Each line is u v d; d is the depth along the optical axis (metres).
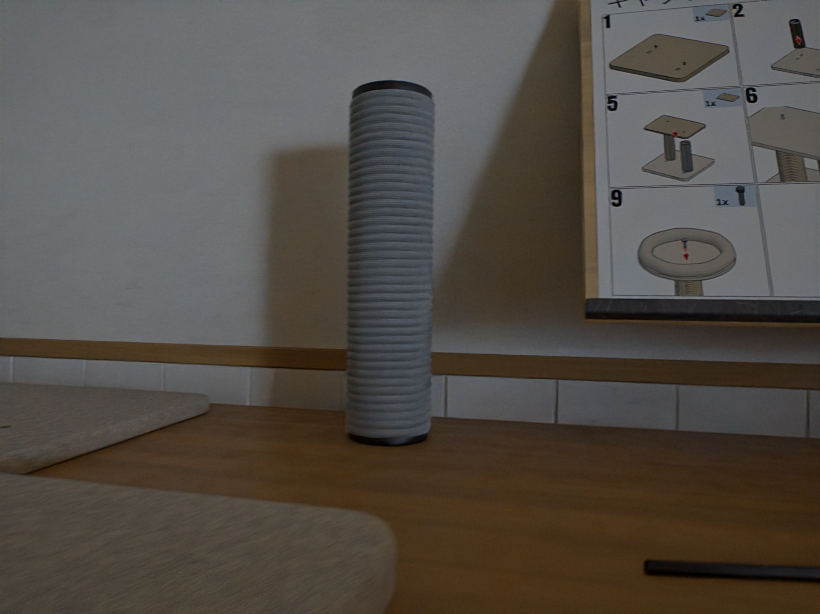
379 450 0.424
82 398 0.535
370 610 0.180
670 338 0.510
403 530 0.276
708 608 0.207
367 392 0.436
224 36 0.610
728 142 0.419
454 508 0.306
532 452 0.423
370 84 0.436
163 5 0.627
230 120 0.609
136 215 0.637
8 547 0.196
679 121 0.434
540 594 0.216
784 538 0.270
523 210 0.539
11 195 0.678
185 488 0.333
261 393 0.601
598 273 0.403
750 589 0.221
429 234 0.453
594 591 0.219
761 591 0.219
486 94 0.546
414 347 0.439
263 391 0.601
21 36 0.673
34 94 0.669
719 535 0.273
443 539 0.266
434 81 0.558
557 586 0.223
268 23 0.598
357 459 0.399
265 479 0.352
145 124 0.634
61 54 0.659
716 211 0.401
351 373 0.448
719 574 0.228
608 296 0.395
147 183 0.634
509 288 0.543
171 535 0.209
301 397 0.591
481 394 0.548
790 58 0.434
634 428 0.508
